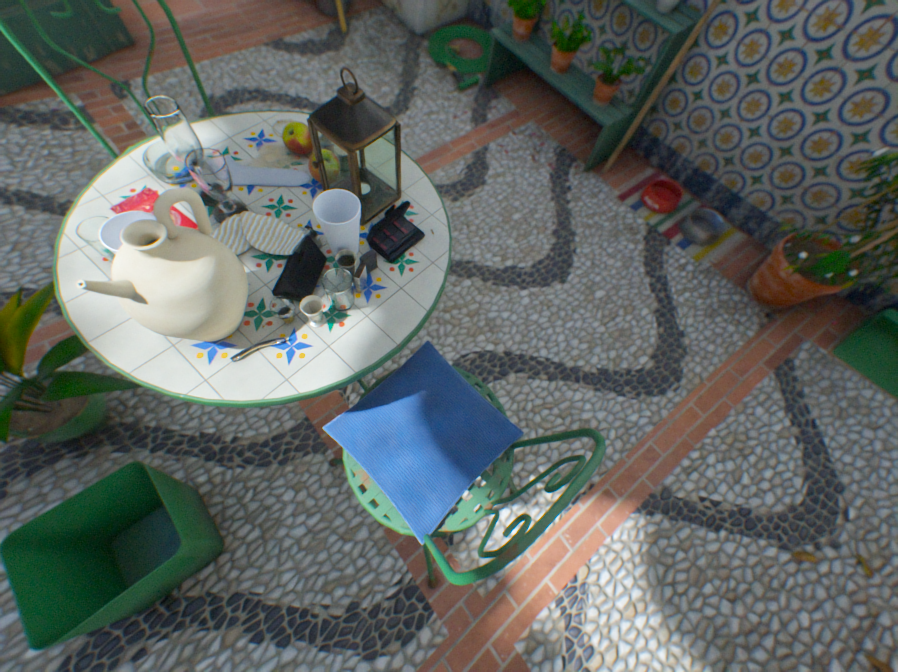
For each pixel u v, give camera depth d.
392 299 0.927
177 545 1.310
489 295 1.810
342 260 0.915
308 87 2.297
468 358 1.668
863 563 1.471
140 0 2.446
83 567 1.171
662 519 1.464
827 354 1.817
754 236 2.074
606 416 1.610
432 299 0.936
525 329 1.750
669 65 1.915
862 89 1.597
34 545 1.085
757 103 1.814
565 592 1.341
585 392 1.646
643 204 2.120
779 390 1.724
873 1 1.498
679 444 1.587
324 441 1.477
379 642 1.246
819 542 1.485
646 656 1.294
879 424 1.696
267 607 1.262
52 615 1.022
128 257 0.672
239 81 2.262
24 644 1.208
